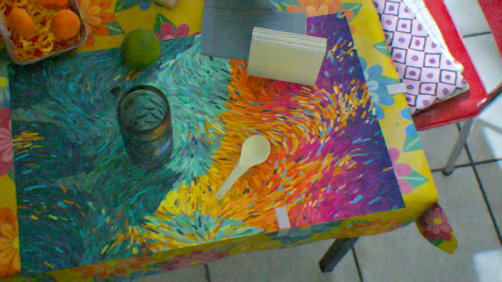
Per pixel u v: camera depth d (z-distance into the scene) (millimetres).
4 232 1128
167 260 1193
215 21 1296
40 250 1114
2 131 1204
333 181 1165
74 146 1191
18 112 1218
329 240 1880
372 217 1179
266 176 1168
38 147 1190
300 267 1849
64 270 1127
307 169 1174
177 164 1177
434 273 1843
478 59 2119
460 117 1548
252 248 1239
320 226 1177
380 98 1232
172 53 1269
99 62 1261
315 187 1160
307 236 1218
